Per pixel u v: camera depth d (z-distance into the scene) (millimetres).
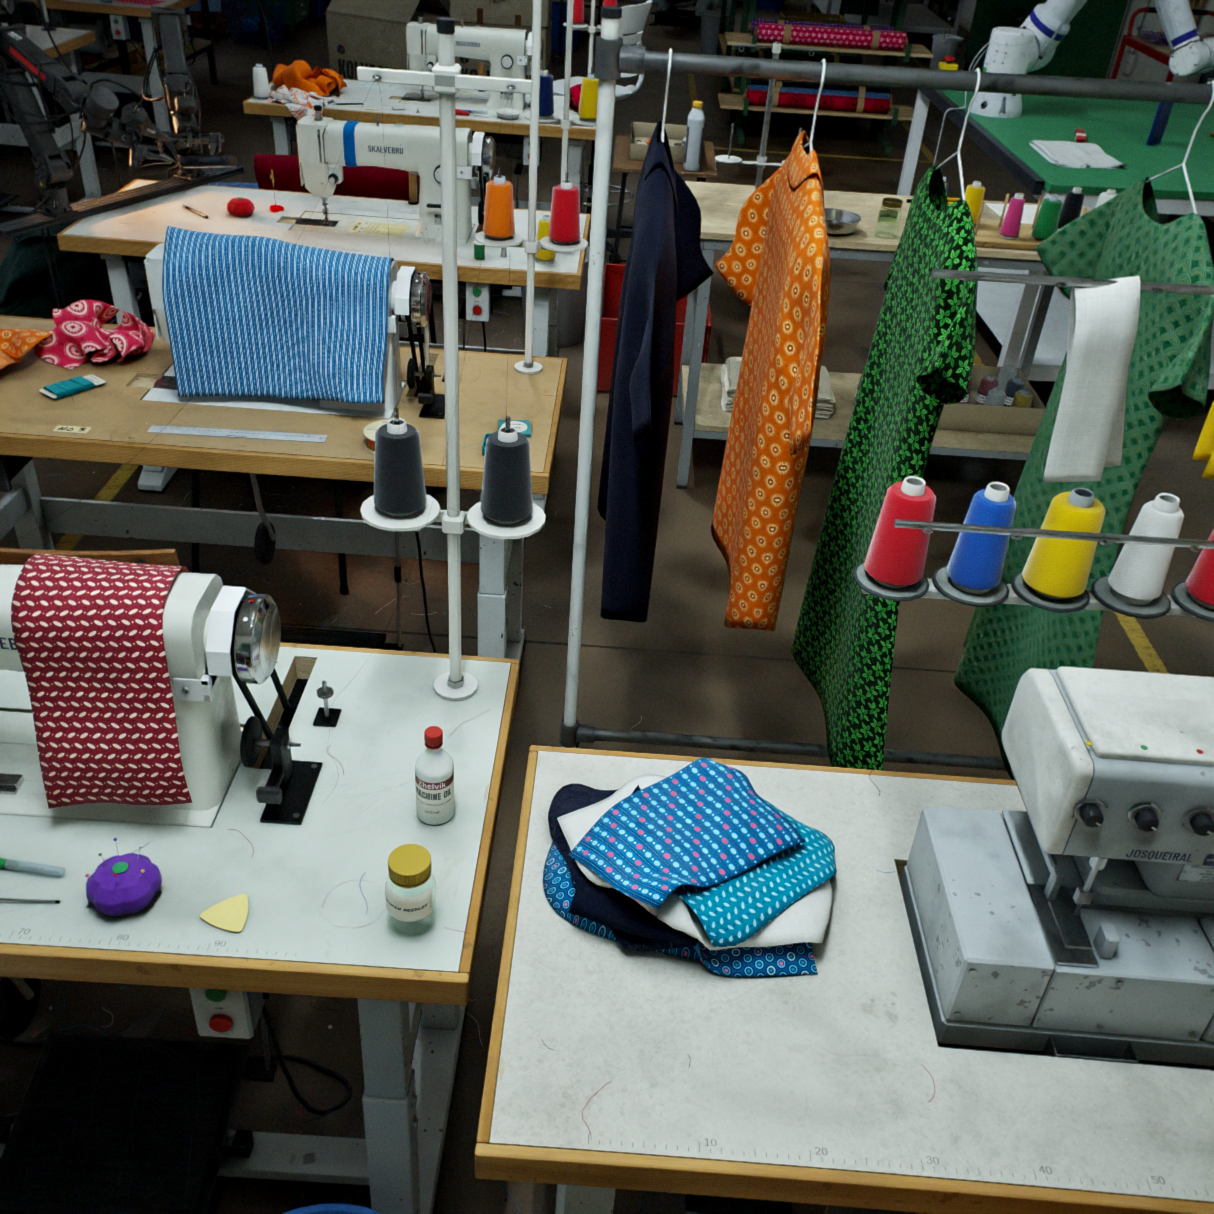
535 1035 1143
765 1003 1189
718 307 5038
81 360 2374
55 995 2024
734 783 1329
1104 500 1808
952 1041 1195
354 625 2963
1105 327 1061
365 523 2724
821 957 1242
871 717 1960
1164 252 1675
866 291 5316
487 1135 1056
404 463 1365
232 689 1392
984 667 2225
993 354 4759
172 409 2227
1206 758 1051
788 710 2780
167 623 1237
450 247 1238
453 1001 1208
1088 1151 1080
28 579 1251
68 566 1272
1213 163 4054
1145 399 1702
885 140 7669
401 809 1385
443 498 3527
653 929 1207
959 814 1290
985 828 1274
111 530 2764
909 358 1777
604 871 1220
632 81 9038
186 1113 1749
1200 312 1597
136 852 1308
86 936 1211
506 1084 1098
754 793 1336
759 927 1208
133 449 2103
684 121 7996
